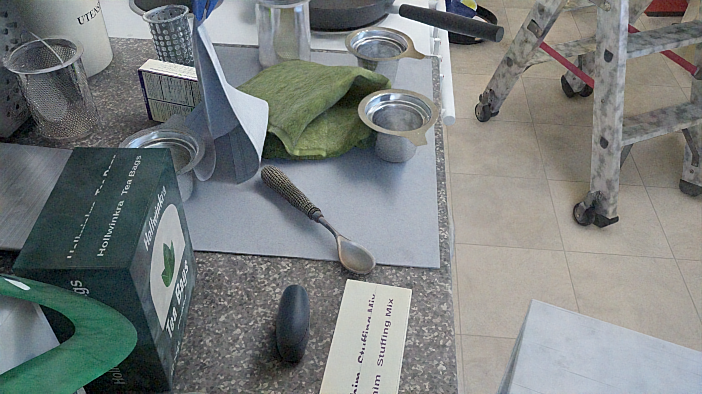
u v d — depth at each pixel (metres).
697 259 1.827
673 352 0.738
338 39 0.953
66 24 0.762
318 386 0.491
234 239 0.605
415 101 0.701
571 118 2.356
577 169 2.128
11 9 0.691
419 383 0.495
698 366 0.724
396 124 0.721
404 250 0.599
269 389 0.488
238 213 0.632
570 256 1.825
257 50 0.880
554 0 1.832
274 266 0.583
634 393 0.696
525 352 0.734
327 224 0.599
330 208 0.640
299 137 0.699
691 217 1.961
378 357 0.328
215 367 0.502
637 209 1.984
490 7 3.056
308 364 0.506
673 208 1.991
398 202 0.649
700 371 0.719
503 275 1.765
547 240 1.872
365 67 0.788
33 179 0.641
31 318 0.327
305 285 0.567
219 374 0.497
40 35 0.759
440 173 0.690
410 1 1.059
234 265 0.583
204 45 0.640
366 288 0.363
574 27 2.917
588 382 0.706
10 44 0.696
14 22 0.696
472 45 2.764
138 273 0.401
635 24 2.956
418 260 0.590
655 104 2.442
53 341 0.353
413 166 0.694
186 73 0.696
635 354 0.735
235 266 0.582
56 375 0.234
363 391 0.313
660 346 0.744
